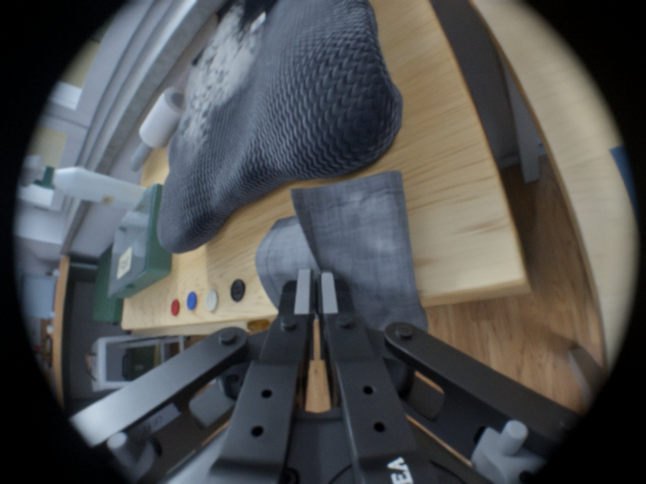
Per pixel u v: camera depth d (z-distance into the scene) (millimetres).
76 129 723
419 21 170
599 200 152
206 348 77
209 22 375
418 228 147
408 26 175
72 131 726
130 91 473
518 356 728
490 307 803
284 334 83
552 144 176
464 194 134
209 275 280
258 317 219
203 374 68
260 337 89
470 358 73
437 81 154
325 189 141
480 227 127
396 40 180
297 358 74
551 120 178
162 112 387
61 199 1098
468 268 127
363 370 64
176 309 310
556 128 175
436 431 73
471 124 137
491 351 776
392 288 130
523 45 196
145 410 56
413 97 163
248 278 236
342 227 140
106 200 444
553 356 670
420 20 170
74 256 1428
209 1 305
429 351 76
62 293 1228
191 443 68
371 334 90
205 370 69
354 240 137
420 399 82
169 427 62
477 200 130
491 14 217
